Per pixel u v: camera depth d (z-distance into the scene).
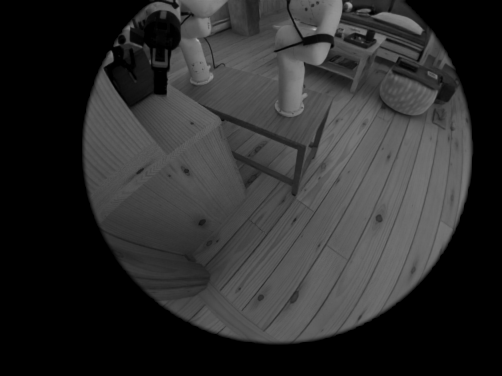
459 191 0.971
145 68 0.529
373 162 1.134
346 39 1.324
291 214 0.936
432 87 1.155
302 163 0.700
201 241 0.823
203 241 0.841
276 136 0.650
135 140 0.339
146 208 0.448
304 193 1.009
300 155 0.665
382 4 1.897
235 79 0.873
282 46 0.500
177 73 1.897
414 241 0.820
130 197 0.389
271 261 0.797
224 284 0.733
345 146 1.219
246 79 0.870
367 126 1.339
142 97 0.568
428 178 1.047
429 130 1.316
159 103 0.561
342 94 1.595
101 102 0.249
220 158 0.617
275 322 0.638
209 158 0.569
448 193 0.972
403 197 0.981
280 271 0.770
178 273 0.508
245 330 0.612
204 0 0.341
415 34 1.616
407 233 0.849
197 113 0.523
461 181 1.016
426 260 0.748
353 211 0.939
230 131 1.317
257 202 0.979
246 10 2.232
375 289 0.700
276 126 0.664
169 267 0.492
